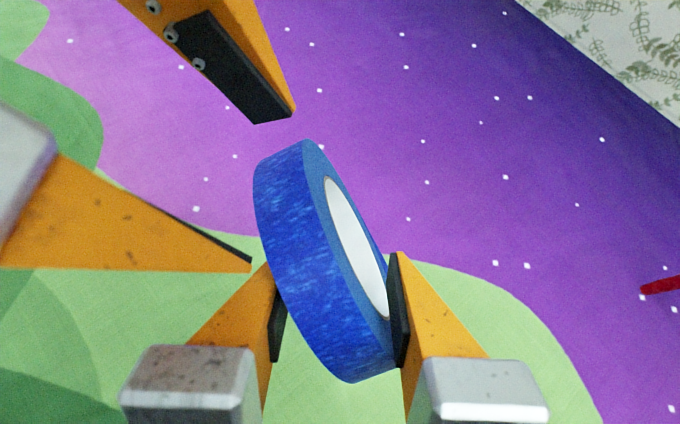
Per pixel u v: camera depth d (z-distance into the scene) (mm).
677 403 343
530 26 565
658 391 346
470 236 393
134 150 387
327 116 439
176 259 59
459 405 59
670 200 449
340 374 93
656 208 441
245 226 366
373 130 438
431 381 63
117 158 380
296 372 314
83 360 298
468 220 401
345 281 81
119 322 314
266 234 86
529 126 473
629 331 368
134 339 309
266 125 422
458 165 432
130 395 57
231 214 369
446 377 63
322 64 475
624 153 474
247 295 85
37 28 442
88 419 282
